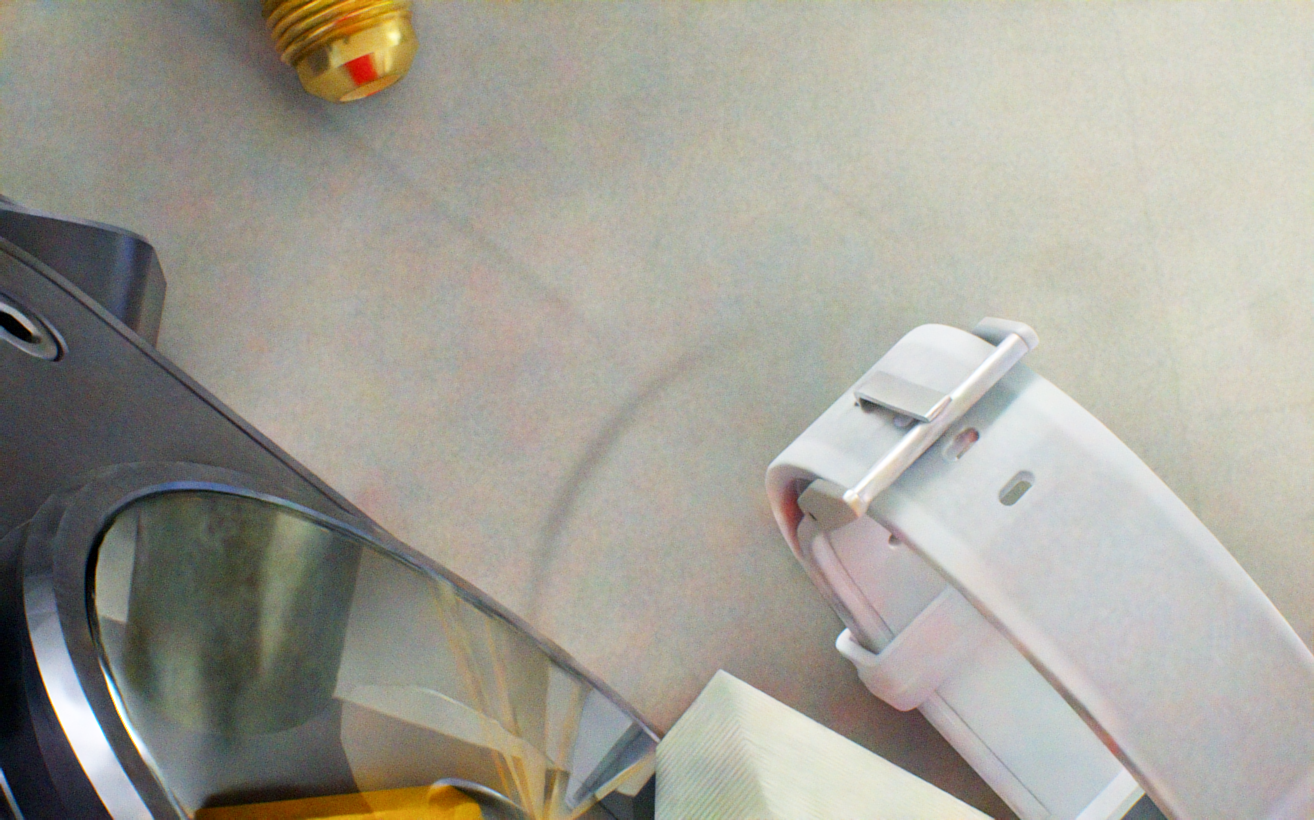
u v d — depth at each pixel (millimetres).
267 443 81
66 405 70
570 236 244
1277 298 258
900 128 251
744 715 57
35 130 234
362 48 226
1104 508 189
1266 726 189
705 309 246
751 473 245
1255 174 258
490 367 241
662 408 244
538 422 242
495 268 242
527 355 242
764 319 247
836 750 59
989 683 239
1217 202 257
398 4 228
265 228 238
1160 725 187
